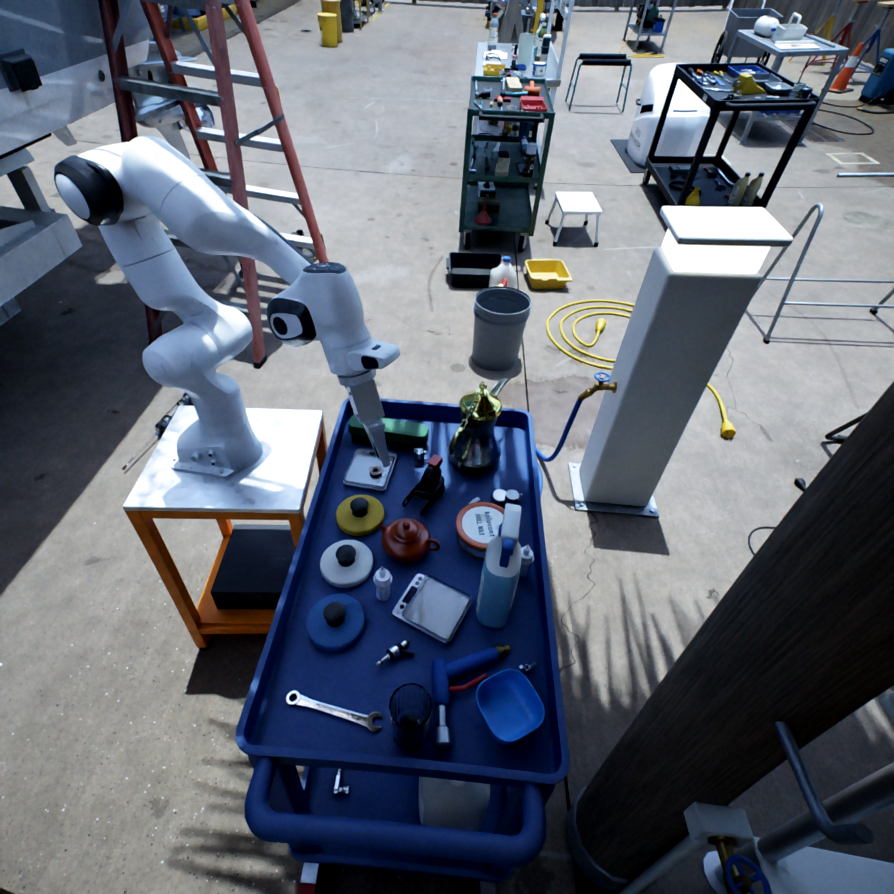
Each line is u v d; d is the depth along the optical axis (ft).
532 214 12.776
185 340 3.793
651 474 7.115
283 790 3.233
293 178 10.156
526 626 3.444
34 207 9.258
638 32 32.208
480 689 3.053
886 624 1.915
